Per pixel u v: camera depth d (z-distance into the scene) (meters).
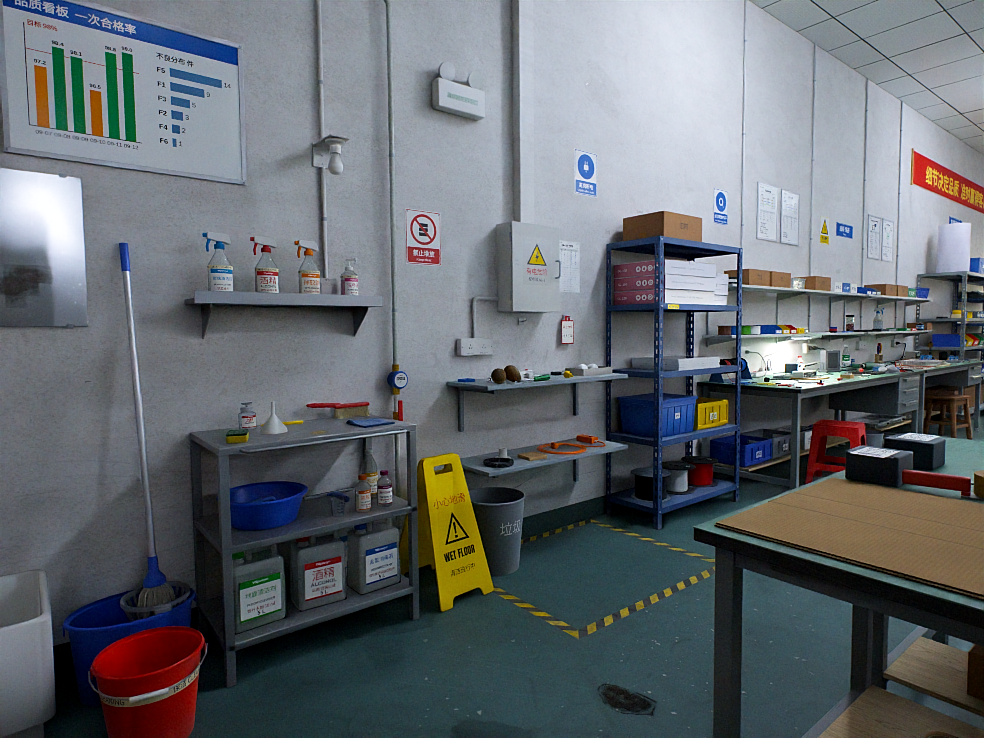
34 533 1.964
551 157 3.354
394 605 2.540
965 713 1.799
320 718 1.804
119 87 2.056
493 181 3.102
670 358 3.692
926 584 0.907
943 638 2.081
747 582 2.736
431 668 2.065
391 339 2.765
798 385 4.009
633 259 3.843
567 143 3.428
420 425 2.883
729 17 4.429
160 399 2.179
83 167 2.006
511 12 3.132
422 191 2.837
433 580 2.790
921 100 6.653
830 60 5.516
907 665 1.731
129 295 2.062
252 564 2.061
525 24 3.117
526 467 2.871
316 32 2.486
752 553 1.091
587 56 3.502
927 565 0.962
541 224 3.327
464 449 3.055
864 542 1.067
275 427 2.197
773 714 1.803
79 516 2.039
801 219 5.282
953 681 1.652
